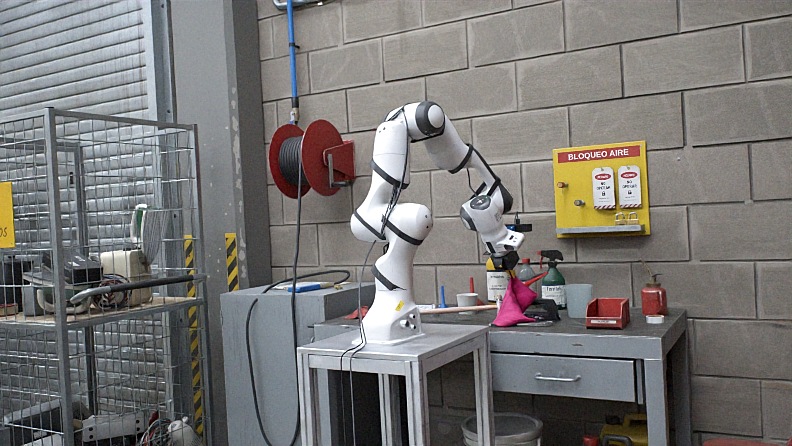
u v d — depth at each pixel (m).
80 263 2.571
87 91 3.880
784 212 2.278
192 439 2.924
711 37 2.365
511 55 2.719
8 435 2.438
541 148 2.673
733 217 2.354
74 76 3.928
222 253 3.226
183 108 3.317
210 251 3.263
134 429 2.896
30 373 4.231
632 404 2.537
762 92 2.295
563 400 2.665
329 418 2.501
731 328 2.366
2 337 4.368
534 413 2.731
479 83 2.789
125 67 3.717
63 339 2.407
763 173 2.305
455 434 2.898
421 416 1.733
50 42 4.023
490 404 2.108
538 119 2.674
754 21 2.306
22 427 2.553
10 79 4.227
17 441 2.712
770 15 2.276
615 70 2.525
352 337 2.044
